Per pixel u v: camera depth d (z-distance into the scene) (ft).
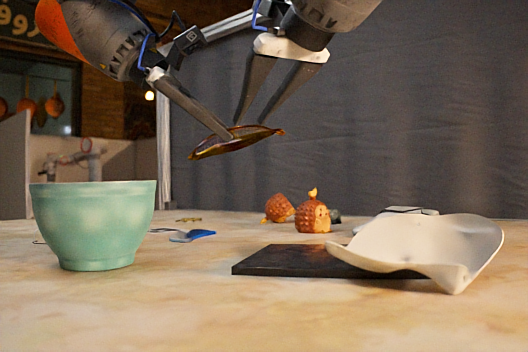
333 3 1.303
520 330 0.760
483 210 2.878
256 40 1.523
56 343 0.773
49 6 1.834
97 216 1.393
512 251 1.600
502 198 2.783
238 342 0.803
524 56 2.648
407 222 1.456
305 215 2.533
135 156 14.481
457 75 2.977
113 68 1.925
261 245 2.109
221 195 4.786
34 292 1.163
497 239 1.228
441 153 3.062
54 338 0.800
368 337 0.801
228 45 4.632
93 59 1.922
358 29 3.541
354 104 3.574
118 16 1.876
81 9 1.805
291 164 4.065
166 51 5.176
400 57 3.313
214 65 4.833
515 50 2.684
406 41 3.278
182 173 5.253
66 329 0.858
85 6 1.806
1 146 8.944
